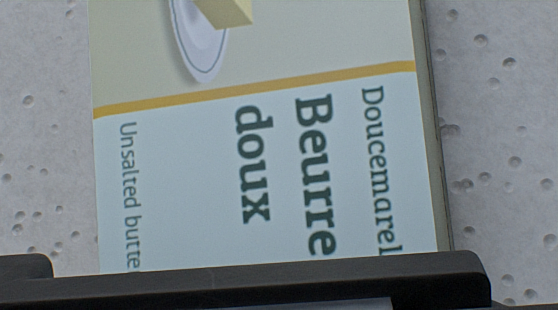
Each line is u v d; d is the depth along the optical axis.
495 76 0.222
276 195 0.189
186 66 0.198
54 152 0.240
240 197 0.191
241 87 0.195
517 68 0.221
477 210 0.217
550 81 0.219
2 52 0.249
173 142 0.196
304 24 0.195
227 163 0.192
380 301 0.130
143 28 0.202
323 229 0.186
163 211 0.193
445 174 0.220
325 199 0.187
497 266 0.214
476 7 0.225
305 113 0.191
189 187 0.193
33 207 0.239
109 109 0.200
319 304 0.130
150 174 0.195
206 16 0.199
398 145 0.186
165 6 0.201
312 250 0.186
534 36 0.221
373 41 0.191
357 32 0.192
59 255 0.235
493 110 0.220
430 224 0.183
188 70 0.198
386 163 0.186
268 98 0.193
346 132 0.189
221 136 0.194
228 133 0.194
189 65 0.198
